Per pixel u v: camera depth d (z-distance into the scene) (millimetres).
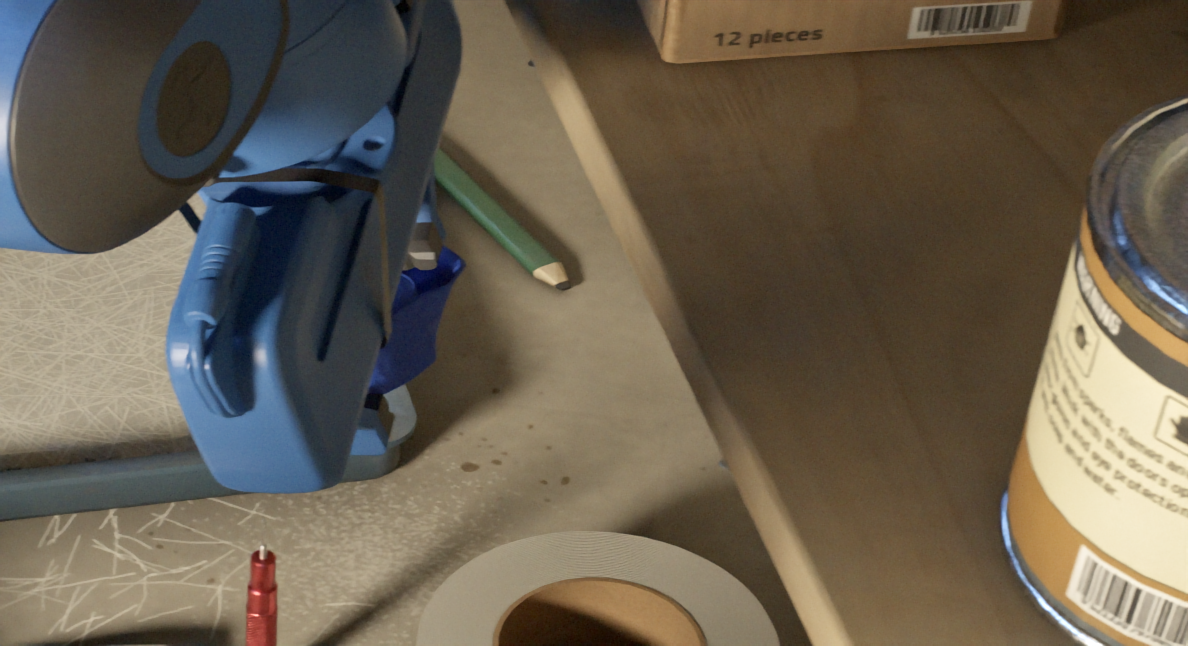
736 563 1380
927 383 828
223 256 929
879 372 830
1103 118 919
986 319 849
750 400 818
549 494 1404
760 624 1288
